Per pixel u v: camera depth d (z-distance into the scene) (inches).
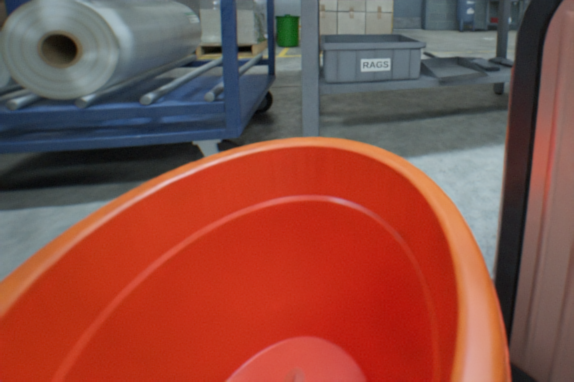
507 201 9.77
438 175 28.97
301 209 14.49
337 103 50.11
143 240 9.94
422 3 229.40
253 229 13.57
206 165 12.42
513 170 9.58
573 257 8.50
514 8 248.42
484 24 240.89
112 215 9.07
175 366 10.05
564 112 8.54
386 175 13.17
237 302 12.69
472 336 5.93
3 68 23.36
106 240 8.74
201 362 10.92
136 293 9.31
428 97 54.83
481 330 6.08
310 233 14.51
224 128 24.98
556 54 8.59
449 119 44.03
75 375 6.82
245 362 12.24
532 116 9.37
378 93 56.63
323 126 40.28
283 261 14.10
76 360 6.96
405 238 11.85
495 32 219.80
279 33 114.12
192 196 11.81
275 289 13.74
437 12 226.48
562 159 8.65
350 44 34.81
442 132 39.30
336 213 14.40
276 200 14.25
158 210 10.58
